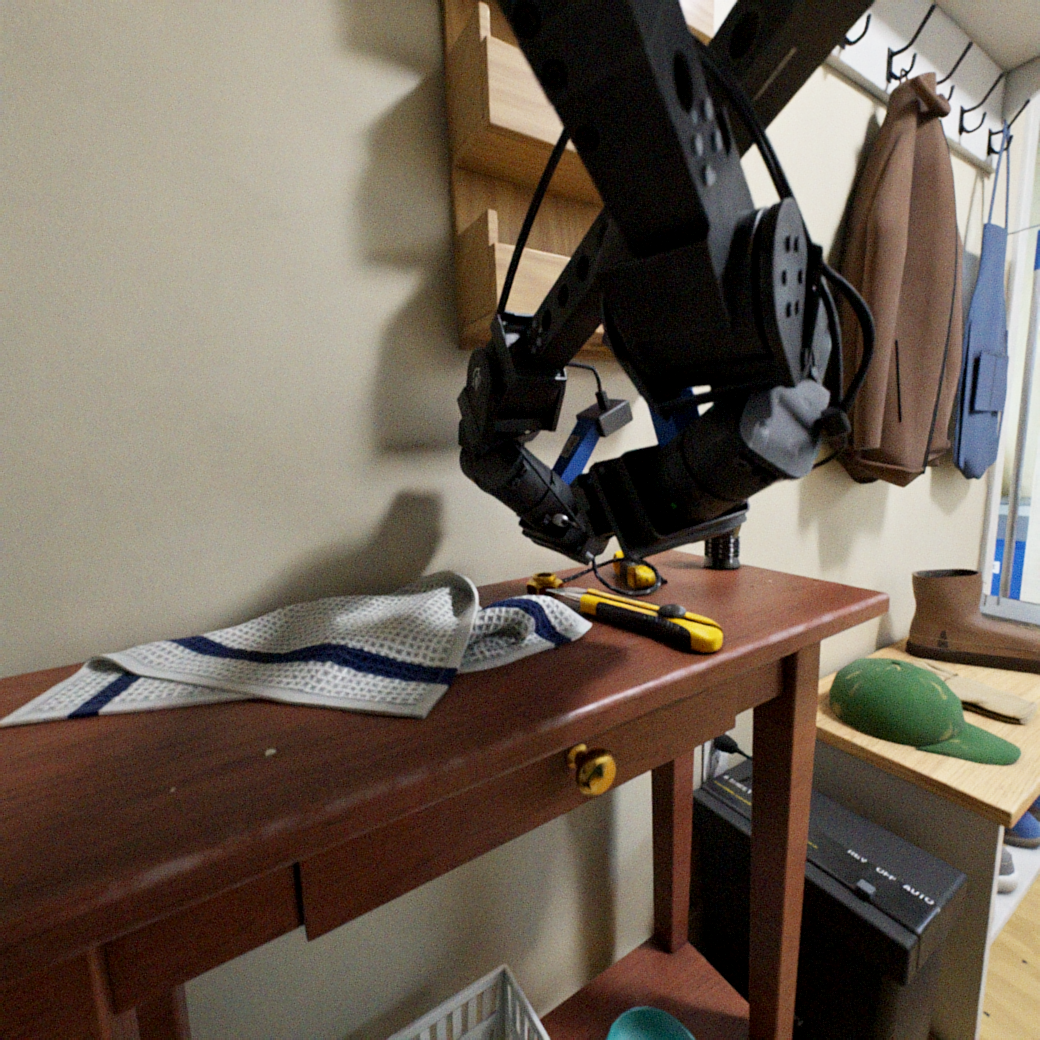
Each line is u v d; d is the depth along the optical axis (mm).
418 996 644
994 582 2460
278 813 231
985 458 1296
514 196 583
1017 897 866
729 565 634
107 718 322
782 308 195
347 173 498
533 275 511
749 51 207
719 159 177
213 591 476
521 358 404
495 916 696
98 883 196
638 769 423
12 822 231
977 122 1174
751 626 441
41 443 402
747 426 244
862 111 954
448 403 579
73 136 393
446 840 331
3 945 178
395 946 619
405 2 509
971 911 743
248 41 445
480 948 688
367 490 542
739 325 199
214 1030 518
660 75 139
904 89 912
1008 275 1417
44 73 381
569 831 753
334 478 522
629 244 192
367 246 515
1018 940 948
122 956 245
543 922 745
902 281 908
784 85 218
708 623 411
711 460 272
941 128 893
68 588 420
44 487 406
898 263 858
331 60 480
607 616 461
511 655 390
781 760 550
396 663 366
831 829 769
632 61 136
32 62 377
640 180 167
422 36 521
